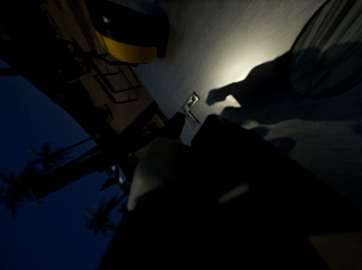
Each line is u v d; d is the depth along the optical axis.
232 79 0.124
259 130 0.137
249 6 0.086
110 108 4.308
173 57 0.161
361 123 0.082
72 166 0.474
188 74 0.160
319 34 0.064
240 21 0.094
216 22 0.105
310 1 0.068
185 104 0.197
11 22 2.603
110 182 0.666
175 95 0.207
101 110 4.530
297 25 0.076
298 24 0.076
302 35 0.069
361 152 0.090
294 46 0.074
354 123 0.084
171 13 0.127
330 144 0.100
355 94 0.077
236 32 0.099
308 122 0.102
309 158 0.118
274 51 0.090
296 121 0.107
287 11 0.076
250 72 0.109
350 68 0.063
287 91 0.099
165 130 0.081
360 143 0.088
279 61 0.084
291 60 0.078
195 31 0.121
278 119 0.117
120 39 0.115
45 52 3.476
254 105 0.125
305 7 0.070
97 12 0.099
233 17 0.095
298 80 0.080
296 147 0.121
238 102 0.135
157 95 0.250
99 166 0.533
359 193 0.107
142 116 0.794
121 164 0.715
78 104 6.568
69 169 0.466
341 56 0.062
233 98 0.136
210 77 0.140
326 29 0.061
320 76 0.071
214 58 0.124
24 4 2.494
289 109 0.106
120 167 0.707
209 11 0.104
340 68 0.065
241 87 0.123
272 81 0.102
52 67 3.973
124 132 0.687
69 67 2.594
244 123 0.146
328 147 0.103
